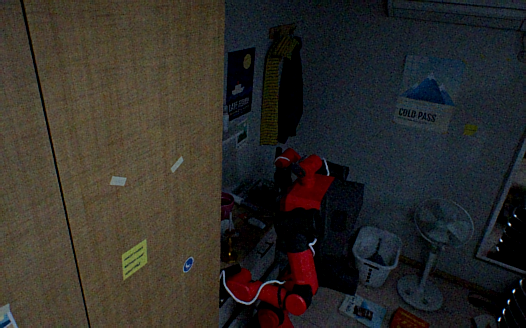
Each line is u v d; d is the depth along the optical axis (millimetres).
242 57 2149
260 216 2116
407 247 2957
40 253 645
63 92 601
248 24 2111
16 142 556
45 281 670
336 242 1401
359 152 2884
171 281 1043
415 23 2364
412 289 2702
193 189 1013
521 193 2281
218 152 1075
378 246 3001
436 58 2371
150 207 873
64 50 583
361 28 2548
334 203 1346
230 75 2090
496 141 2361
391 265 2751
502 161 2383
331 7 2604
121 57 682
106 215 757
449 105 2429
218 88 985
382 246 2985
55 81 584
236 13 1979
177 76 831
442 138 2526
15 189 575
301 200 1383
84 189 690
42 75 563
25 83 544
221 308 1779
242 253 1837
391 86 2580
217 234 1210
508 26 2040
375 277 2680
